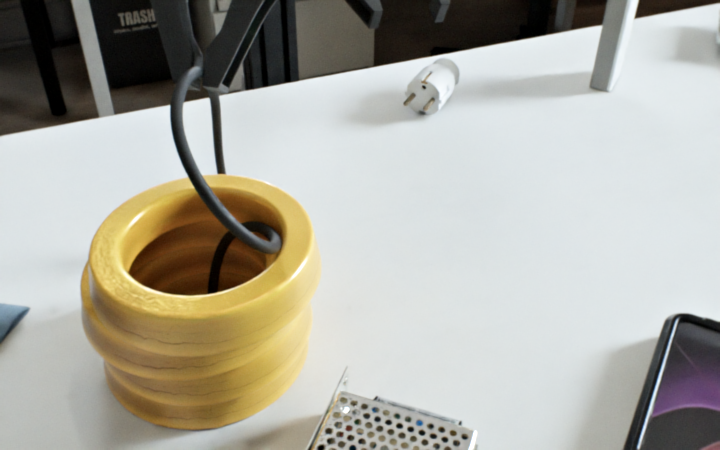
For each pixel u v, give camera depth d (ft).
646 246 1.838
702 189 2.017
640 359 1.563
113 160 2.129
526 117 2.303
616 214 1.935
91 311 1.330
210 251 1.604
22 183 2.045
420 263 1.793
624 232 1.880
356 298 1.702
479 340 1.604
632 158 2.131
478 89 2.437
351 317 1.657
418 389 1.504
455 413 1.459
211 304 1.226
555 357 1.567
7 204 1.973
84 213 1.943
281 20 3.114
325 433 1.284
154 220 1.451
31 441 1.412
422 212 1.943
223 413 1.418
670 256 1.810
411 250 1.829
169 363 1.289
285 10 3.092
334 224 1.906
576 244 1.845
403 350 1.583
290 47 3.166
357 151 2.161
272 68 3.194
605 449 1.396
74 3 6.048
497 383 1.515
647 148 2.170
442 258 1.806
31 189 2.024
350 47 7.105
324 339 1.607
